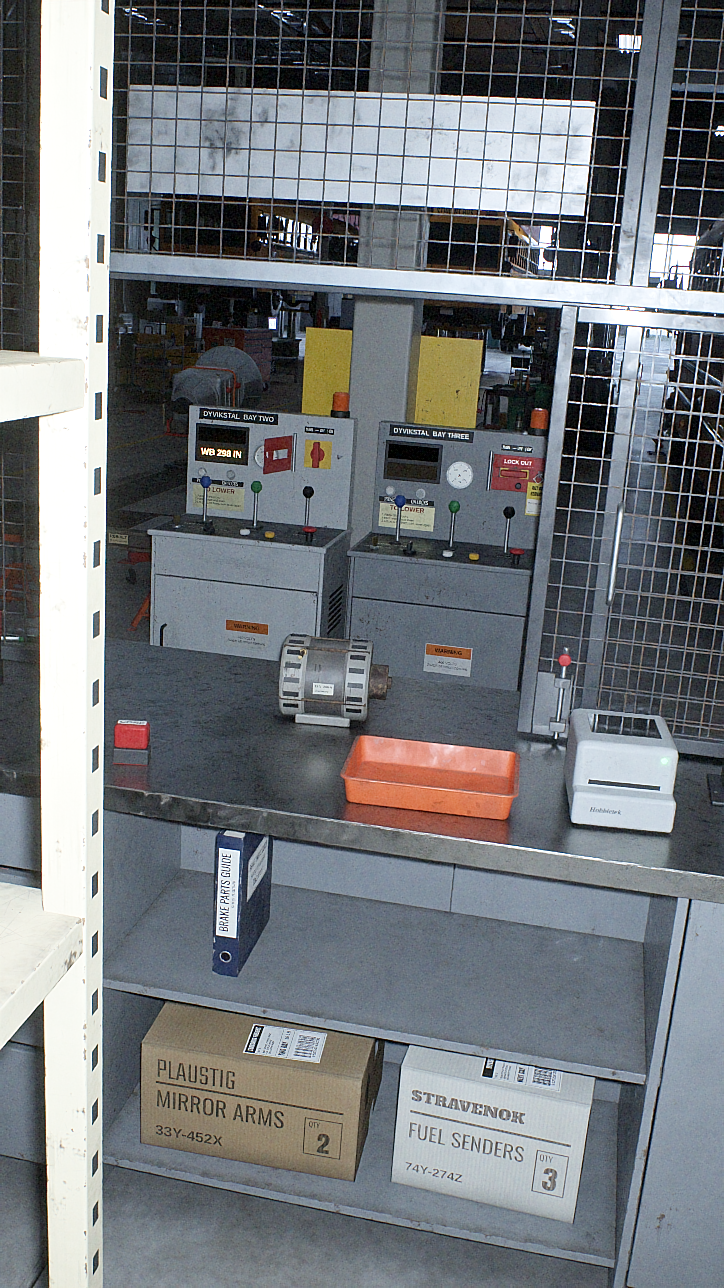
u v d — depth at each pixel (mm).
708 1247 2092
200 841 2685
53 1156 949
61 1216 963
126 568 7430
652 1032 2069
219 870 2238
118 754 2138
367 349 4349
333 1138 2321
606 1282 2286
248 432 4395
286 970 2328
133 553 7407
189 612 4252
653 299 2158
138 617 6447
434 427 4257
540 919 2564
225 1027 2405
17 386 691
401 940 2469
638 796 1999
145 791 2041
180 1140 2386
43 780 861
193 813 2030
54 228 756
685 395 12378
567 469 14482
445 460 4279
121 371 20831
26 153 14496
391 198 2285
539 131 2200
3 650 2674
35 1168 2483
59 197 750
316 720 2410
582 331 17481
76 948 880
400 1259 2312
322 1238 2352
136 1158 2364
